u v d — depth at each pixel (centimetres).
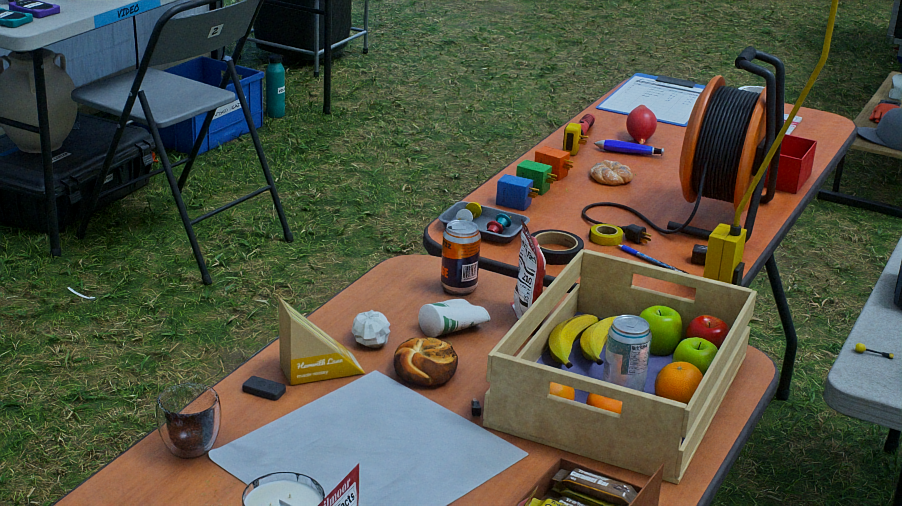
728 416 201.9
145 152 436.7
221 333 362.8
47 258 391.3
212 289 385.2
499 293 234.0
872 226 449.6
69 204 412.5
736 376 212.6
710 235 232.3
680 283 216.9
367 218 434.5
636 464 187.1
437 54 589.5
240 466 183.7
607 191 277.3
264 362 209.0
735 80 583.0
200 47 377.4
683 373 197.2
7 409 324.5
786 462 321.4
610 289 222.8
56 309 370.0
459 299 224.6
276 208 413.2
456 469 185.2
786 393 345.7
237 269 397.3
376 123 512.9
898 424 208.2
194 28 368.3
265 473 182.5
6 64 462.8
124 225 420.3
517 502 173.3
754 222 267.0
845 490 310.2
